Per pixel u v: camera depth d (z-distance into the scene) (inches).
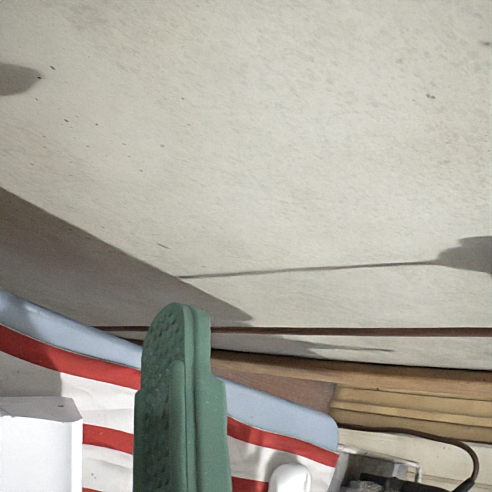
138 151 13.01
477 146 9.38
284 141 11.02
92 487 14.10
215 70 9.35
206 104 10.44
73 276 28.33
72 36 9.26
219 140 11.62
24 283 34.70
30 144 14.07
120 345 15.18
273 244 16.60
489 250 13.15
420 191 11.44
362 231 14.11
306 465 20.31
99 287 29.16
